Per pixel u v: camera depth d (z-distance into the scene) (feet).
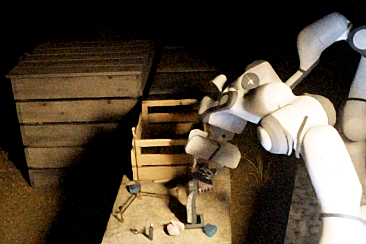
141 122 7.926
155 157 6.931
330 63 13.435
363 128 6.214
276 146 4.453
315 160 4.273
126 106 10.819
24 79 10.697
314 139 4.264
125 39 12.656
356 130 6.228
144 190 6.926
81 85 10.683
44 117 11.024
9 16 27.872
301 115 4.483
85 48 12.130
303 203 6.888
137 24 16.967
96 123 11.068
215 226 6.019
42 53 11.941
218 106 5.359
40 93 10.804
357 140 6.334
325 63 13.433
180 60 11.846
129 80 10.582
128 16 18.327
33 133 11.193
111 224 6.270
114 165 11.406
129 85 10.626
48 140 11.242
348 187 4.243
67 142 11.237
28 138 11.248
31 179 11.666
